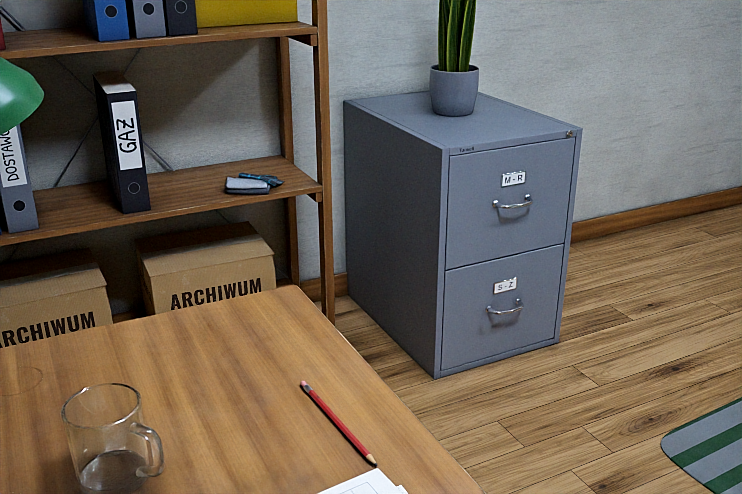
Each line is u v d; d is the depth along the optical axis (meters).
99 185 2.167
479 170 2.042
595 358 2.357
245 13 2.001
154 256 2.174
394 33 2.467
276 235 2.547
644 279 2.860
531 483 1.841
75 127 2.129
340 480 0.764
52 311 1.966
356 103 2.431
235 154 2.376
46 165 2.131
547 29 2.733
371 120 2.307
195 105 2.262
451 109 2.254
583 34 2.815
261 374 0.940
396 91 2.550
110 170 2.062
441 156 1.974
